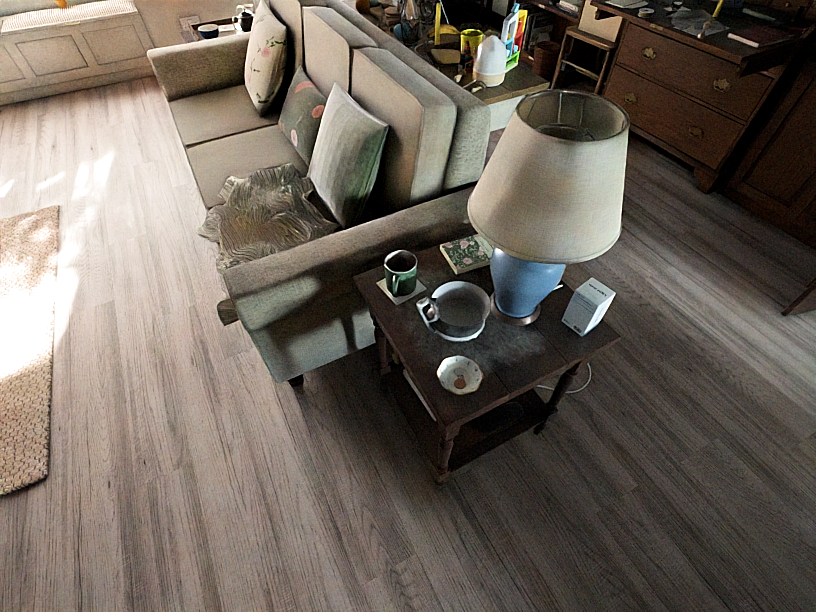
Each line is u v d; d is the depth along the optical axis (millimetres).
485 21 4146
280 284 1168
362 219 1609
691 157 2429
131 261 2132
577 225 722
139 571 1277
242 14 2509
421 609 1208
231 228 1518
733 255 2102
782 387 1638
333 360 1574
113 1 3222
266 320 1195
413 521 1354
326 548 1309
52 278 2047
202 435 1546
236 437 1539
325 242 1270
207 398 1641
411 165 1352
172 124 3021
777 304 1900
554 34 3531
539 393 1635
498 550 1299
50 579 1266
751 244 2151
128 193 2500
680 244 2158
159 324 1875
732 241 2167
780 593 1221
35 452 1502
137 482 1443
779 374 1674
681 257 2098
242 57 2336
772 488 1403
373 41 1585
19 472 1457
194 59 2253
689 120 2359
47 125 3036
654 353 1744
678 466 1453
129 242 2224
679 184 2484
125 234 2265
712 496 1390
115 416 1598
